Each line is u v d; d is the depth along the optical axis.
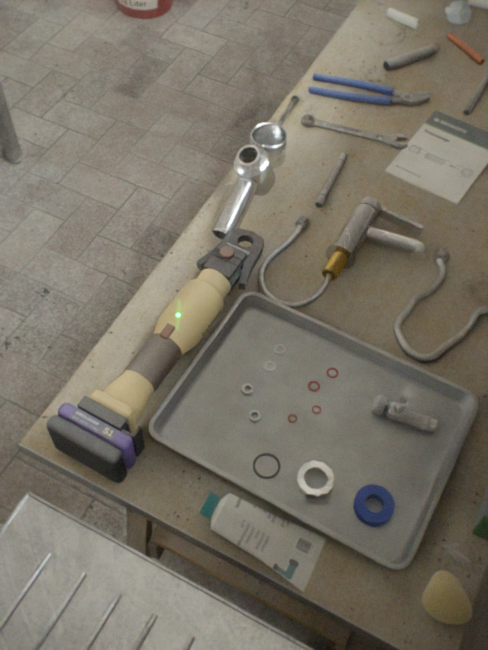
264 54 2.906
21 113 2.684
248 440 1.070
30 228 2.369
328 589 0.956
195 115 2.694
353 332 1.186
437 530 1.003
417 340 1.179
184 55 2.894
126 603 0.874
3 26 2.980
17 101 2.722
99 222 2.389
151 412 1.099
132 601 0.876
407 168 1.398
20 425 1.970
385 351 1.166
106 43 2.929
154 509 1.014
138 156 2.567
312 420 1.090
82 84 2.784
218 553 0.990
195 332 1.117
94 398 1.026
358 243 1.245
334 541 0.992
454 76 1.563
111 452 0.978
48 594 0.879
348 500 1.021
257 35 2.975
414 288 1.239
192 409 1.098
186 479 1.039
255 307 1.203
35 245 2.329
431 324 1.198
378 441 1.073
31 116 2.676
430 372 1.111
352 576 0.966
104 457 0.977
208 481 1.038
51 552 0.907
